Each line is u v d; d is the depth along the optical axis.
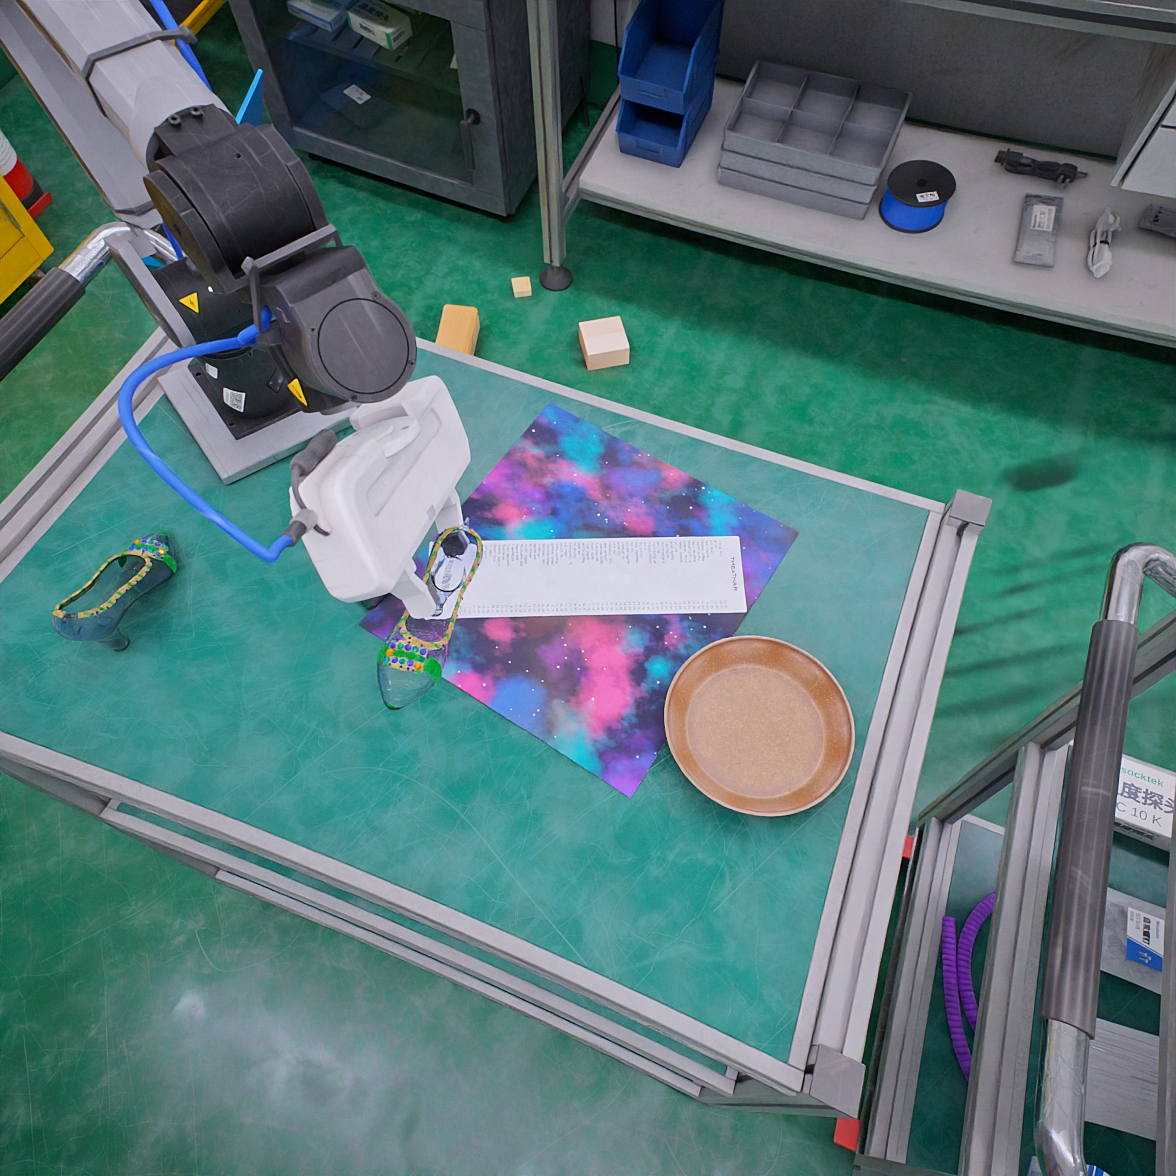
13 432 1.995
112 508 0.846
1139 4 1.380
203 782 0.728
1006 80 2.128
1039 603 1.820
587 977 0.663
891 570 0.821
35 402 2.033
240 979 1.499
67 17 0.517
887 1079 1.255
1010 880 1.032
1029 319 2.165
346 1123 1.411
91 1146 1.407
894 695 0.768
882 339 2.141
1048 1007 0.622
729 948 0.672
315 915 1.350
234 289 0.520
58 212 2.295
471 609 0.797
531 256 2.264
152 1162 1.396
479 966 0.992
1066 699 1.037
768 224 2.030
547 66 1.769
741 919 0.681
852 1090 0.614
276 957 1.513
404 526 0.577
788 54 2.244
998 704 1.720
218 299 0.763
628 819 0.714
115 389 0.899
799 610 0.801
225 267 0.515
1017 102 2.156
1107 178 2.077
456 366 0.930
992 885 1.377
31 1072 1.450
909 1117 1.244
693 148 2.141
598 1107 1.418
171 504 0.849
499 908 0.684
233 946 1.521
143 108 0.505
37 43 0.654
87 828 1.610
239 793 0.724
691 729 0.744
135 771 0.733
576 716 0.751
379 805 0.719
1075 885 0.651
